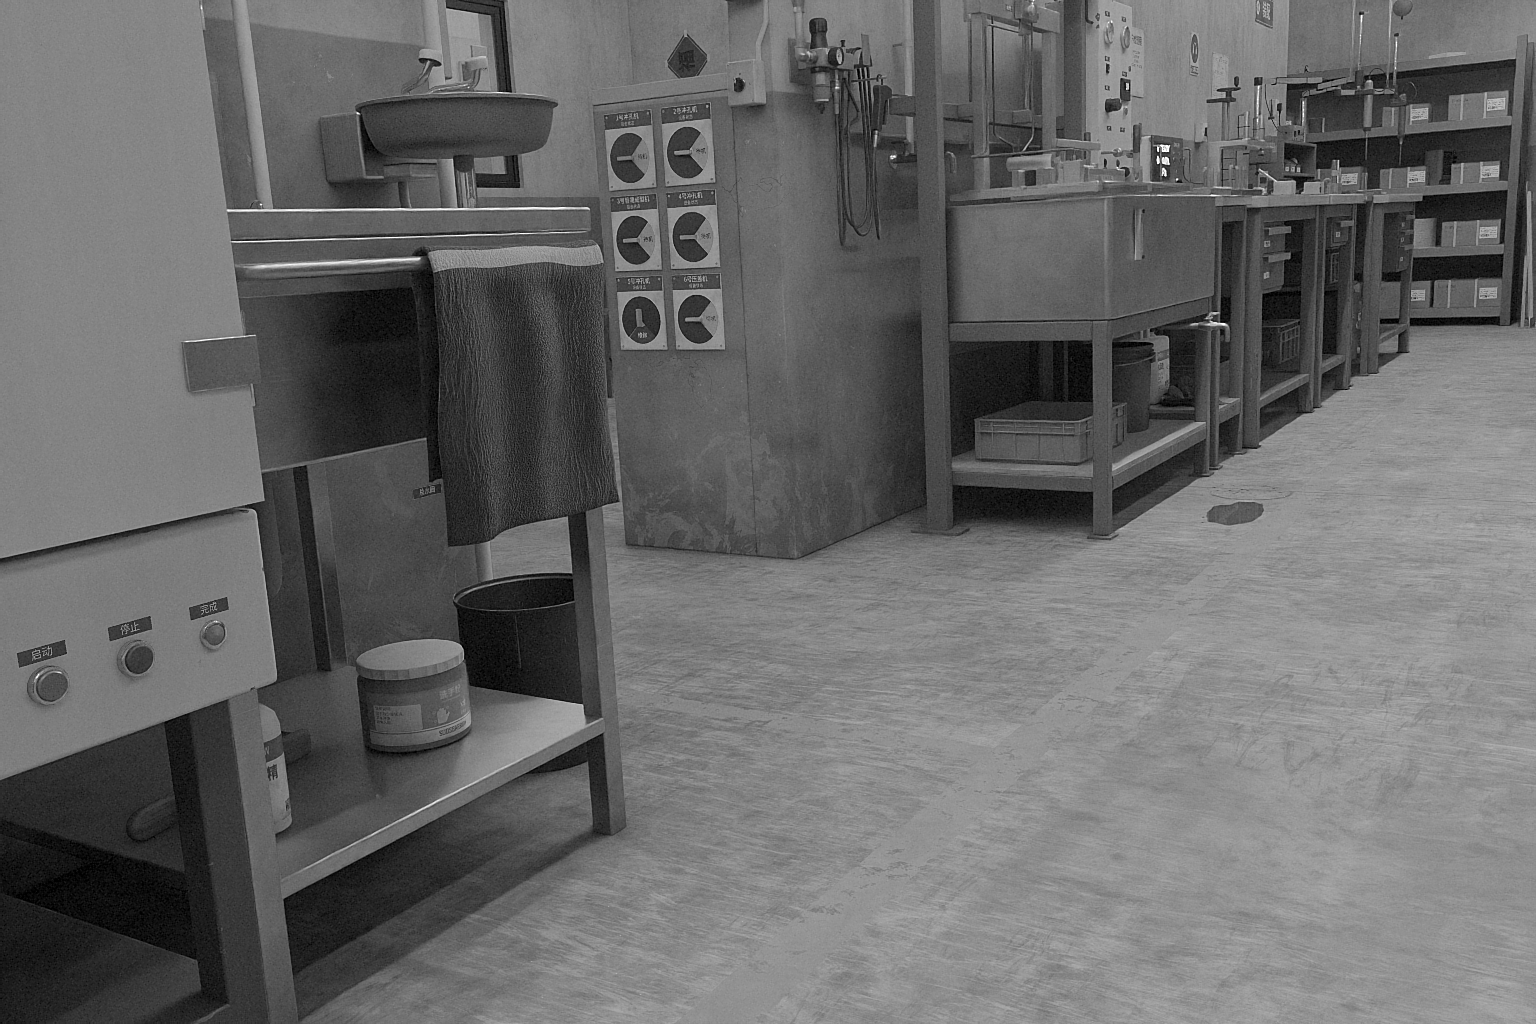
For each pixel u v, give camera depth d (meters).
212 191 1.103
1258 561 3.239
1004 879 1.720
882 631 2.824
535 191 8.670
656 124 3.465
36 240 0.986
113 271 1.036
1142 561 3.296
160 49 1.059
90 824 1.606
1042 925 1.603
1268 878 1.690
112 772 1.770
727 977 1.525
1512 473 4.132
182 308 1.087
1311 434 5.056
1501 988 1.434
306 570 2.138
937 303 3.597
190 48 1.080
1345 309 6.194
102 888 1.835
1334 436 4.983
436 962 1.592
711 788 2.055
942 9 4.020
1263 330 5.911
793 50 3.330
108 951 1.360
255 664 1.178
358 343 1.523
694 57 9.145
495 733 1.834
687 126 3.411
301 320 1.455
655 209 3.510
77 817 1.629
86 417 1.025
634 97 3.483
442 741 1.789
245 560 1.163
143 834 1.543
